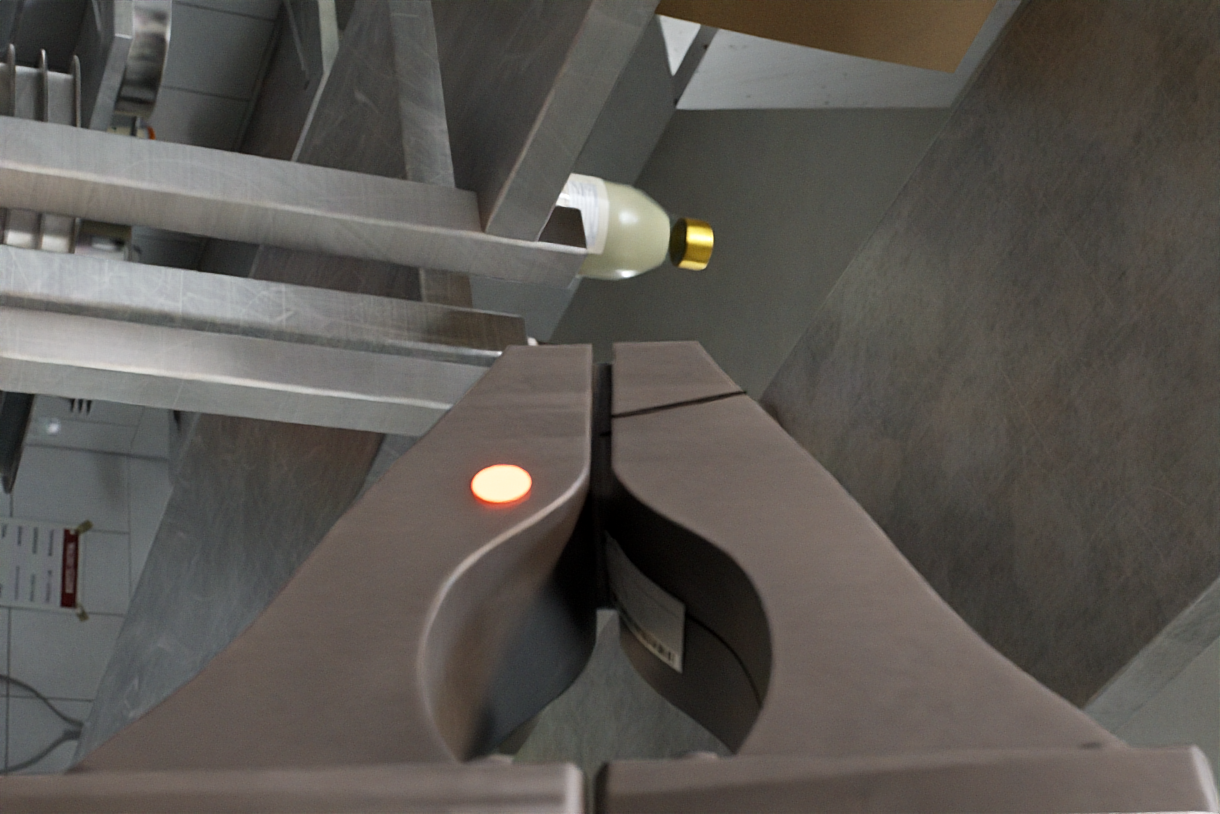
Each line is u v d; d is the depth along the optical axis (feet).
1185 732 8.300
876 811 0.468
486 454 0.629
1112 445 3.025
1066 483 3.119
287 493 4.739
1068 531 3.102
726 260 12.623
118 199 3.455
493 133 3.671
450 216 3.667
